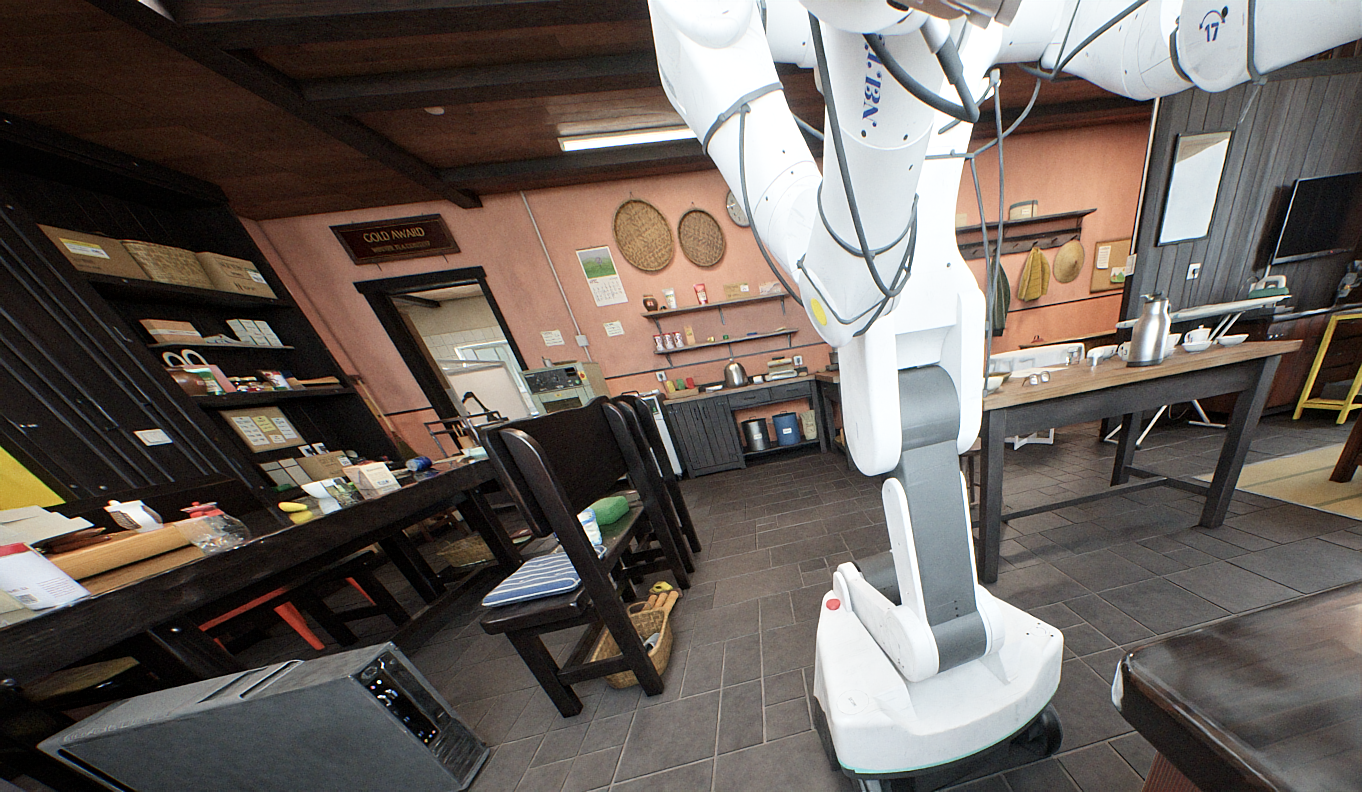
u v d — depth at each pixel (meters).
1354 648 0.243
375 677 1.052
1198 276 3.027
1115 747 1.051
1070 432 3.862
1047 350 3.162
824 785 1.078
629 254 3.920
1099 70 0.454
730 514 3.206
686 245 3.975
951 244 0.551
